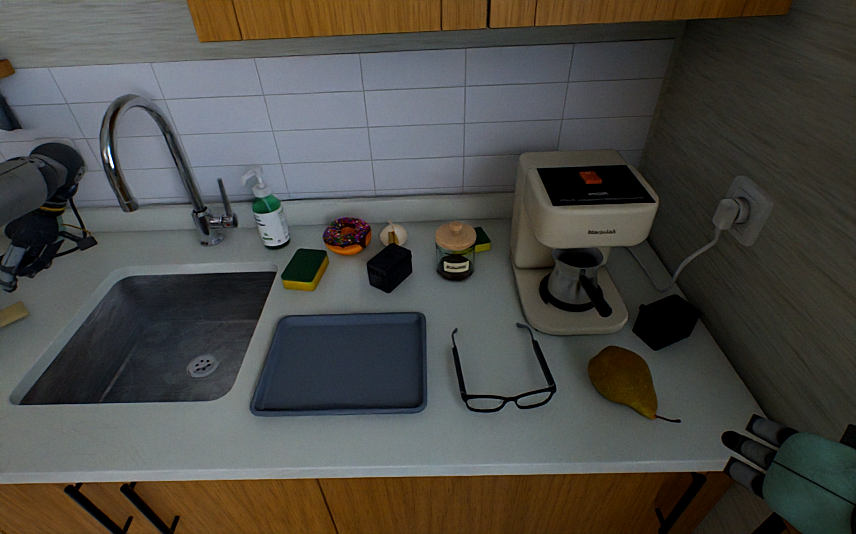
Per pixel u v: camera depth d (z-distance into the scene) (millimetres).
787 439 369
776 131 615
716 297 756
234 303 1035
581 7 534
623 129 933
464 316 803
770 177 628
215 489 722
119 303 981
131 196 737
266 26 548
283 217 959
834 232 531
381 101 899
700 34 776
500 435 622
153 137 948
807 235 570
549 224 650
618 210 629
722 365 697
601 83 875
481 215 1038
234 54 852
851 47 503
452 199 1012
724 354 740
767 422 405
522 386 683
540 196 664
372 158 976
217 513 778
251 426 649
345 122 926
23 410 688
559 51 839
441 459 599
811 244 564
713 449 593
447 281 880
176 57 856
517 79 871
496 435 622
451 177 1004
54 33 830
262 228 947
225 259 967
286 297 863
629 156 971
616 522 796
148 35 832
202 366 966
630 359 621
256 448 622
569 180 693
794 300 593
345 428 640
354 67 858
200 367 965
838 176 524
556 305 781
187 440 636
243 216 1042
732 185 693
